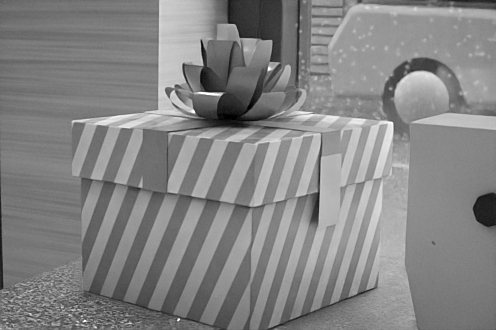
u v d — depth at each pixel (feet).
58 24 2.607
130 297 1.729
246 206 1.552
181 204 1.633
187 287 1.645
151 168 1.648
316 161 1.645
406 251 1.563
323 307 1.730
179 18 2.559
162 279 1.678
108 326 1.610
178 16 2.554
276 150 1.559
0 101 2.723
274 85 1.816
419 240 1.550
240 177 1.539
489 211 1.475
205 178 1.582
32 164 2.701
